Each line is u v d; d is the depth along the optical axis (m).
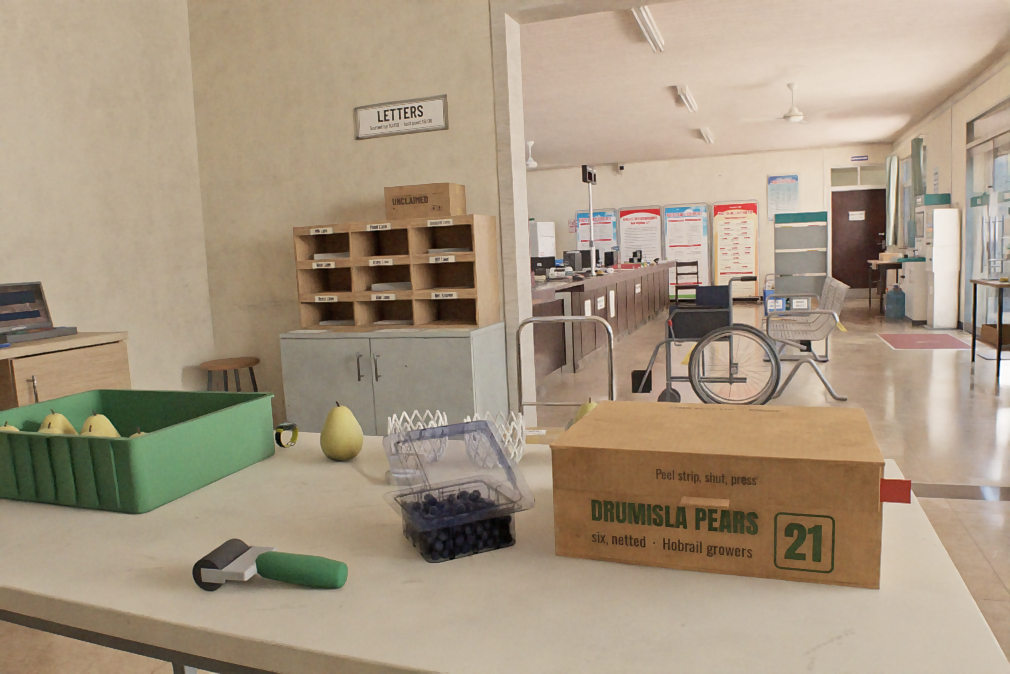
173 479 0.966
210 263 4.177
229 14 3.919
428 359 3.256
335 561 0.690
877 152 12.707
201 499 0.975
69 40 3.299
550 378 6.425
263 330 4.105
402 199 3.381
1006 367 5.837
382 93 3.661
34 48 3.129
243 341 4.165
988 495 3.000
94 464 0.929
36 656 2.060
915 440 3.894
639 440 0.724
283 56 3.833
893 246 12.736
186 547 0.806
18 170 3.072
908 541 0.727
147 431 1.275
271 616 0.639
